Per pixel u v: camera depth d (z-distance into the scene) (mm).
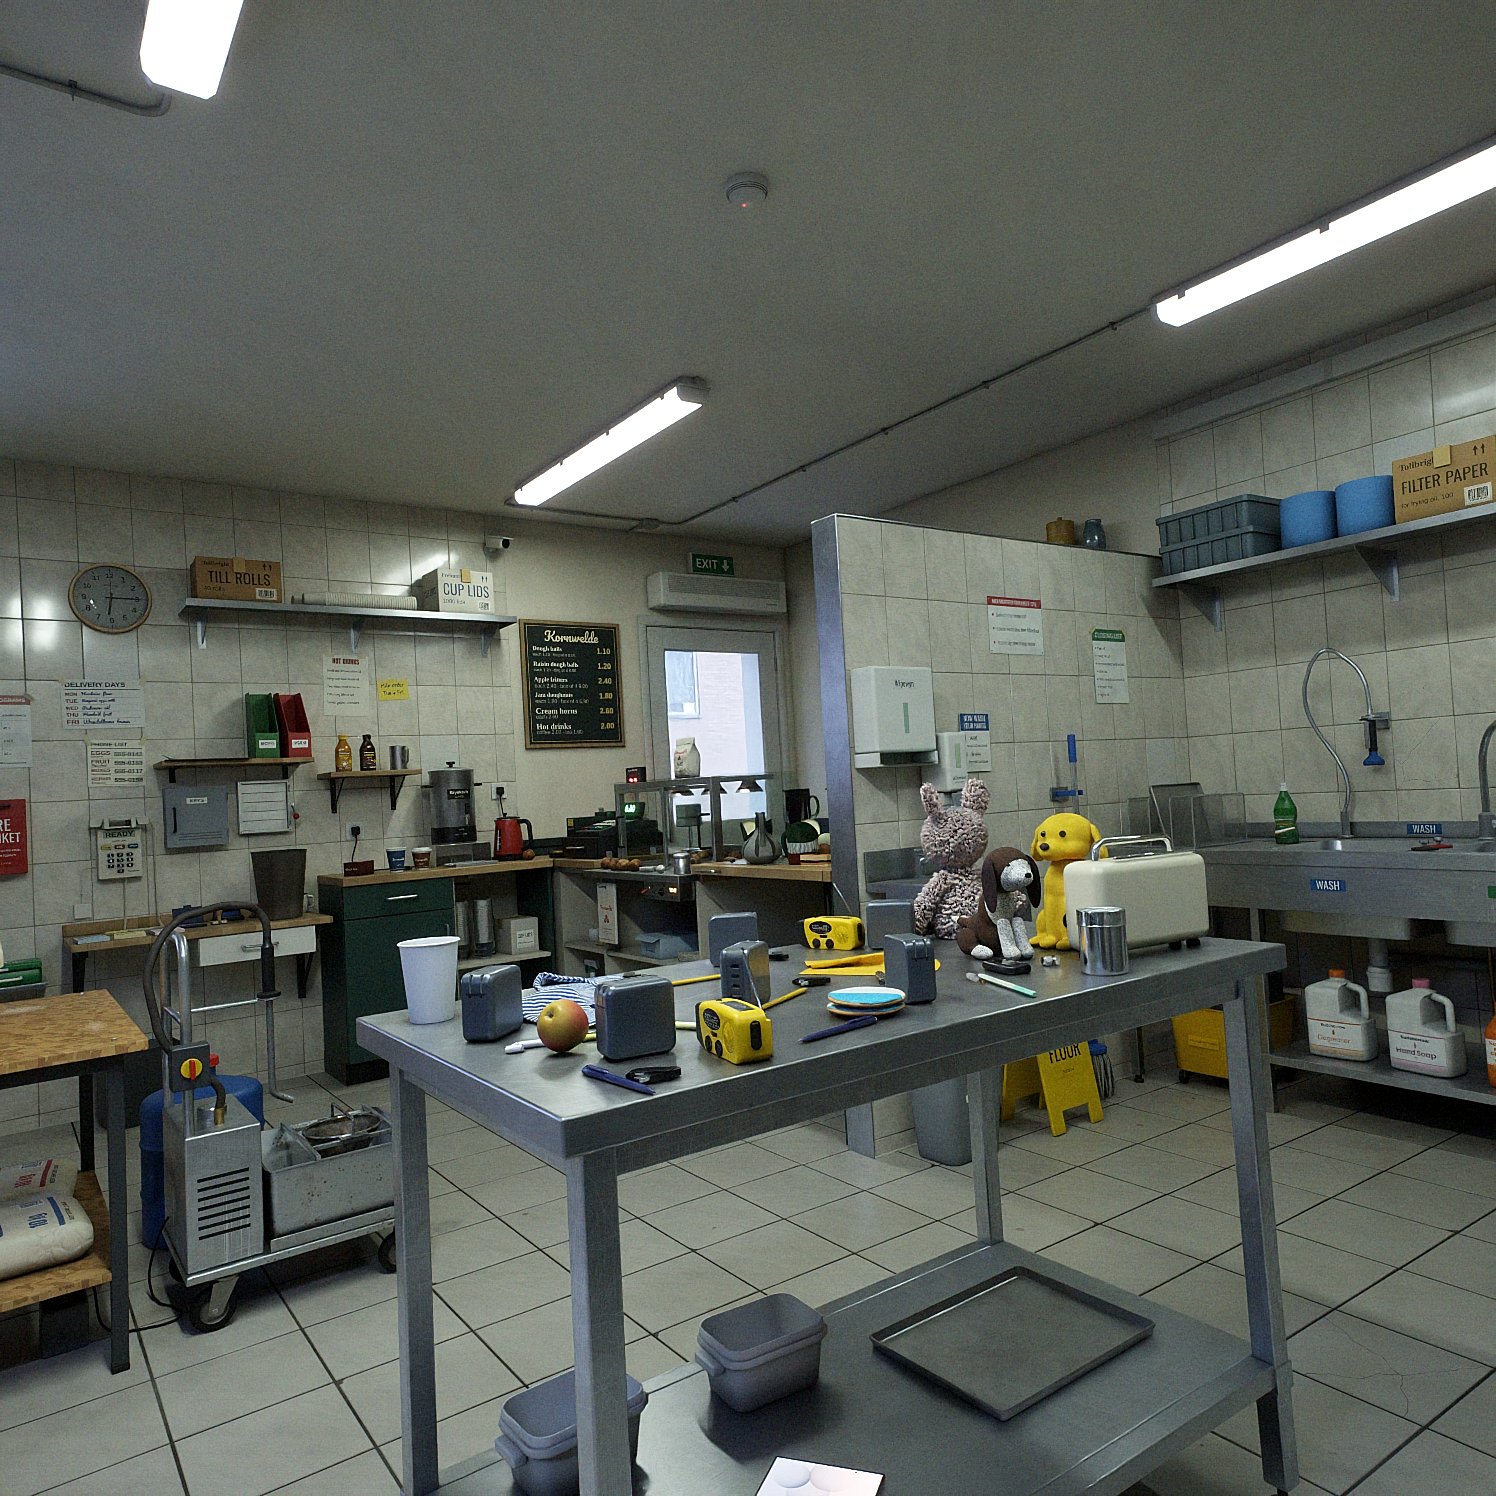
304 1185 2691
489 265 3093
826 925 1972
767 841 4047
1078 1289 1969
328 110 2397
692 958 4434
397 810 5333
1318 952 4174
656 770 6210
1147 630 4467
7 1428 2237
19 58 2213
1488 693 3690
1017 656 3988
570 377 3924
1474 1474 1835
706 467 5081
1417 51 2435
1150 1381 1705
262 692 5006
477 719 5598
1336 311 3774
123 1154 2438
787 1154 3528
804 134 2566
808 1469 1523
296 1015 5013
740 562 6644
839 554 3507
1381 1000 3996
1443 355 3778
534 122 2468
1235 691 4411
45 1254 2449
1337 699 4087
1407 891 3311
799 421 4523
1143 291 3509
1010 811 3920
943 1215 2970
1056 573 4146
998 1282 2038
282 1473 2007
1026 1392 1685
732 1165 3454
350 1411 2192
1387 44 2403
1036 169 2773
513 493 5205
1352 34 2361
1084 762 4184
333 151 2541
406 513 5446
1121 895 1695
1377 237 3085
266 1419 2187
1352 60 2446
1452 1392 2064
